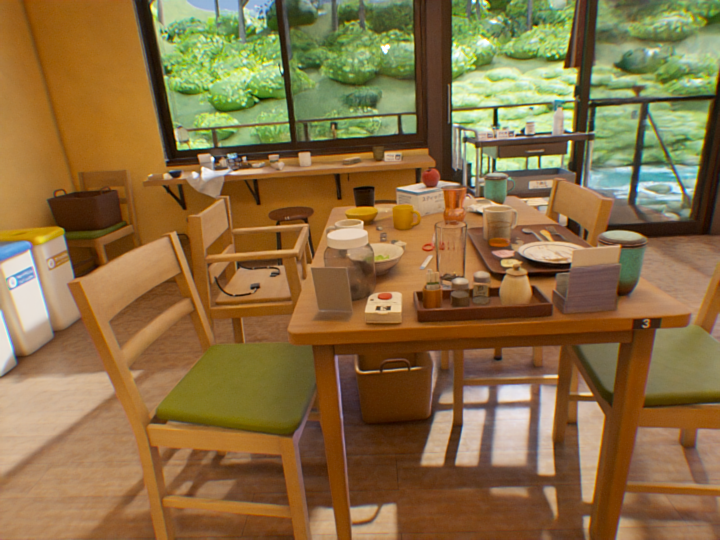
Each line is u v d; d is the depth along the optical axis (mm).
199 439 1075
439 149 3251
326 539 1234
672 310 821
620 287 875
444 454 1498
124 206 3486
